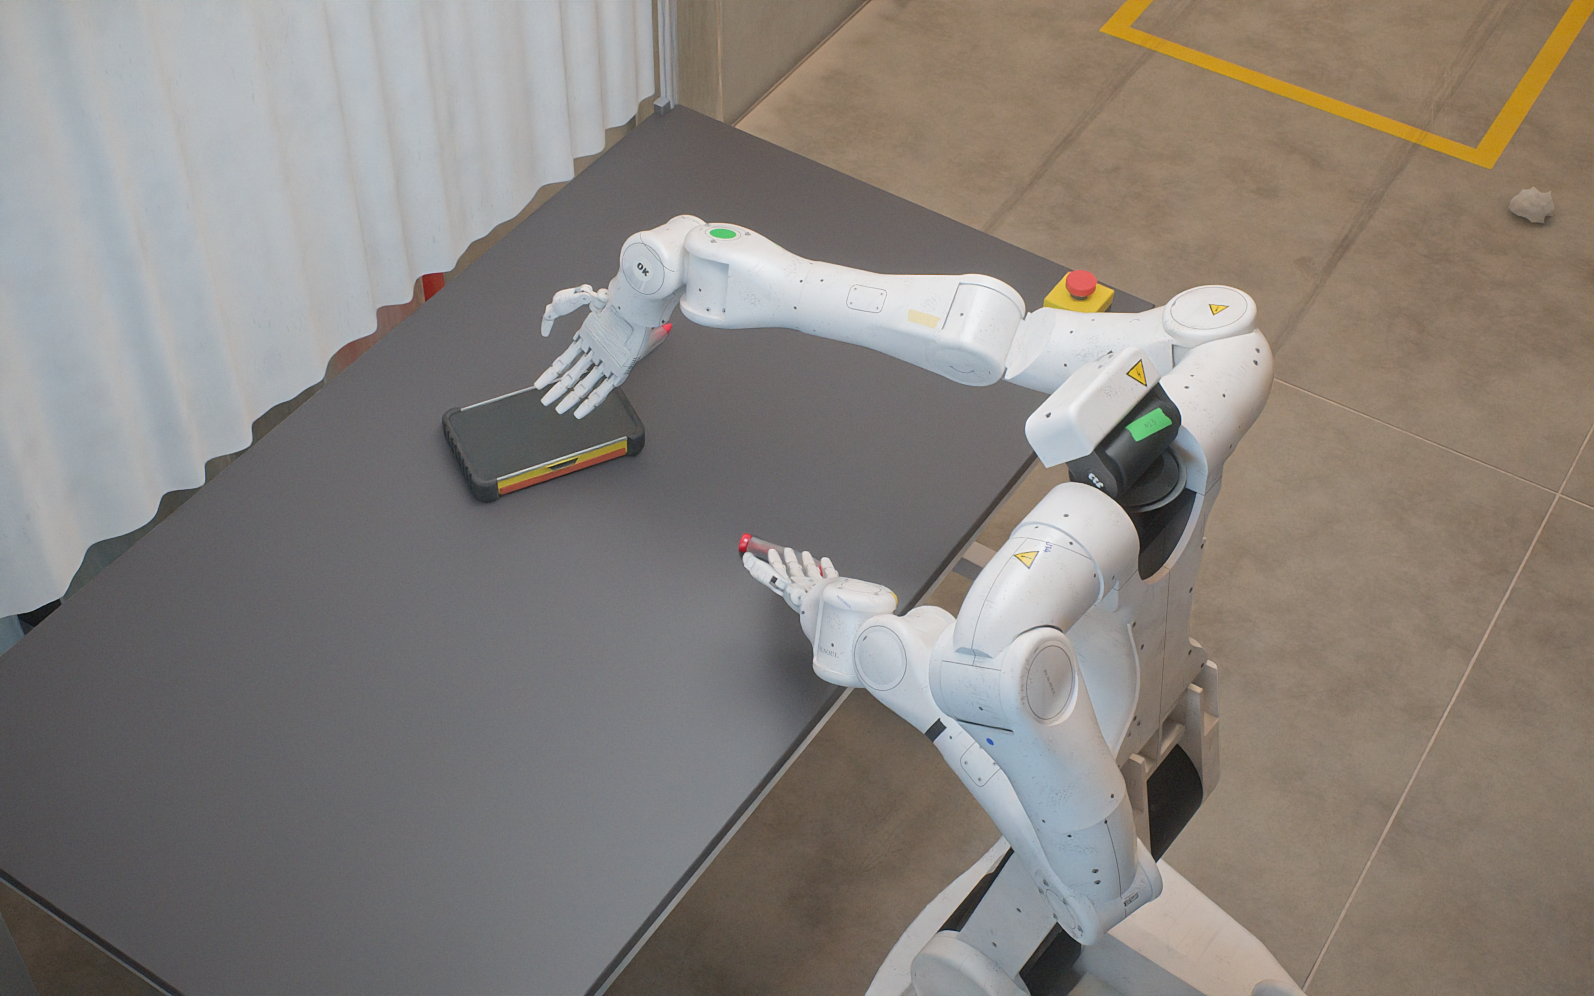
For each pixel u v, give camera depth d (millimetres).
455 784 2252
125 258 2284
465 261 3741
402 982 2087
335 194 2566
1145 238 4193
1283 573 3583
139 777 2250
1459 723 3369
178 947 2109
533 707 2326
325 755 2275
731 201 2945
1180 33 4690
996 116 4463
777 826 3206
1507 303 4079
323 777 2255
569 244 2874
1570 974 3056
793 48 4532
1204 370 2028
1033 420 1925
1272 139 4427
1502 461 3780
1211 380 2018
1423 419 3851
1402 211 4269
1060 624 1849
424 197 2735
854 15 4713
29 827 2204
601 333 2449
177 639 2382
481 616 2414
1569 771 3308
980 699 1832
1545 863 3188
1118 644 2021
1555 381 3929
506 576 2457
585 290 2432
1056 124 4448
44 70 2094
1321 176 4343
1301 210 4265
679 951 3053
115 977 3005
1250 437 3809
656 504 2541
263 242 2479
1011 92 4523
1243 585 3563
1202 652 2180
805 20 4528
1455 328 4026
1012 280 2841
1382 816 3241
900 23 4695
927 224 2919
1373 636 3491
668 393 2675
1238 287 4096
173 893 2152
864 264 2857
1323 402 3877
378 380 2681
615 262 2850
